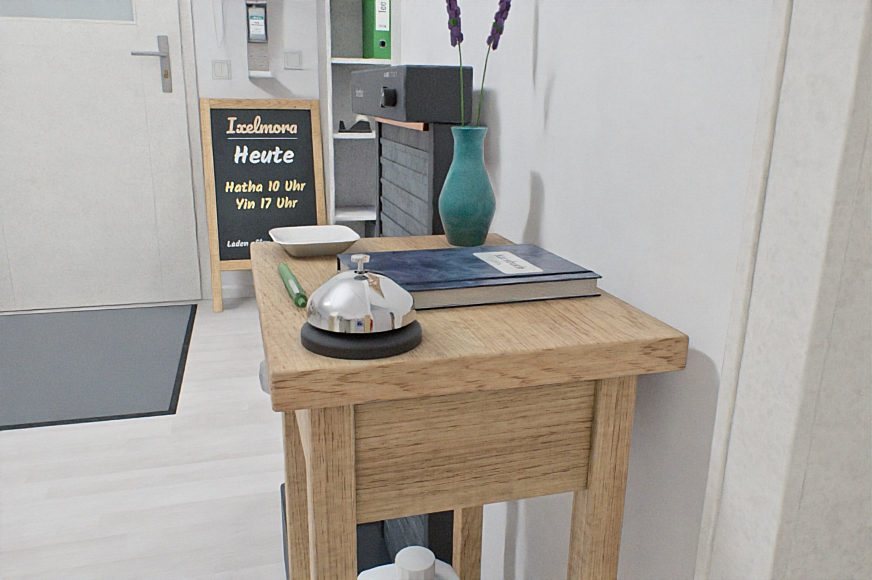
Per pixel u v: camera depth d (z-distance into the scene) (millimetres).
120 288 3221
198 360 2604
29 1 2840
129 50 2970
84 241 3125
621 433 549
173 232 3218
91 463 1879
